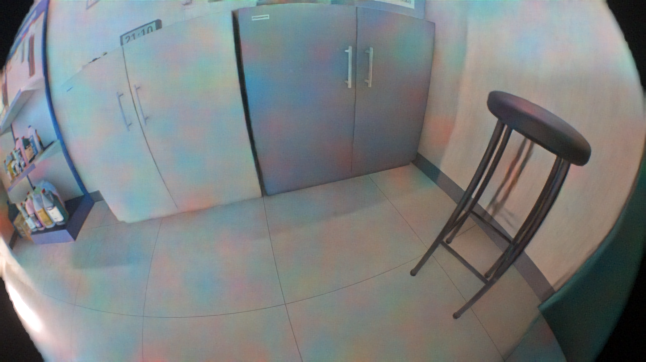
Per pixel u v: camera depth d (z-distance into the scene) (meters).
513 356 0.280
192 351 0.419
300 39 0.667
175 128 0.690
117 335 0.348
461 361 0.360
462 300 0.548
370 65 0.760
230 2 0.741
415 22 0.725
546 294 0.381
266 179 0.962
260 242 0.830
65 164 0.691
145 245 0.756
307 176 1.027
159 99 0.605
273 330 0.529
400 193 1.061
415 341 0.466
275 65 0.697
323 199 1.045
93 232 0.746
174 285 0.619
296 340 0.504
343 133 0.954
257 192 0.987
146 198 0.791
